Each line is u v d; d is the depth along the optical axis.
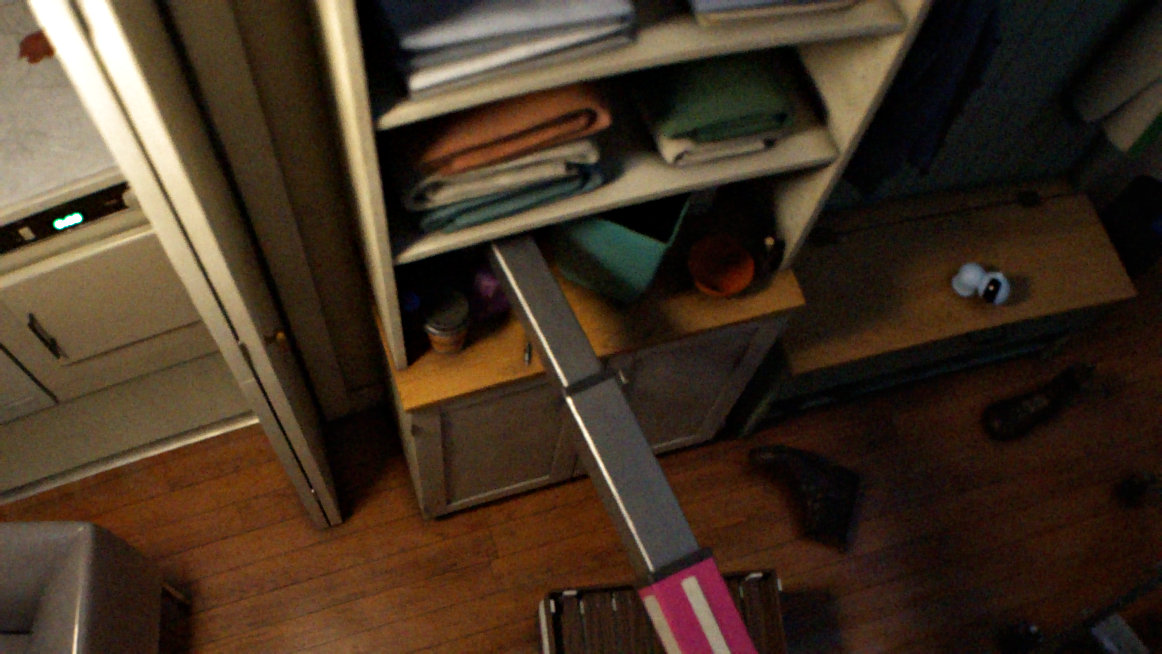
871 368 2.144
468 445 2.013
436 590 2.470
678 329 1.690
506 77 1.053
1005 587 2.358
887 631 2.367
